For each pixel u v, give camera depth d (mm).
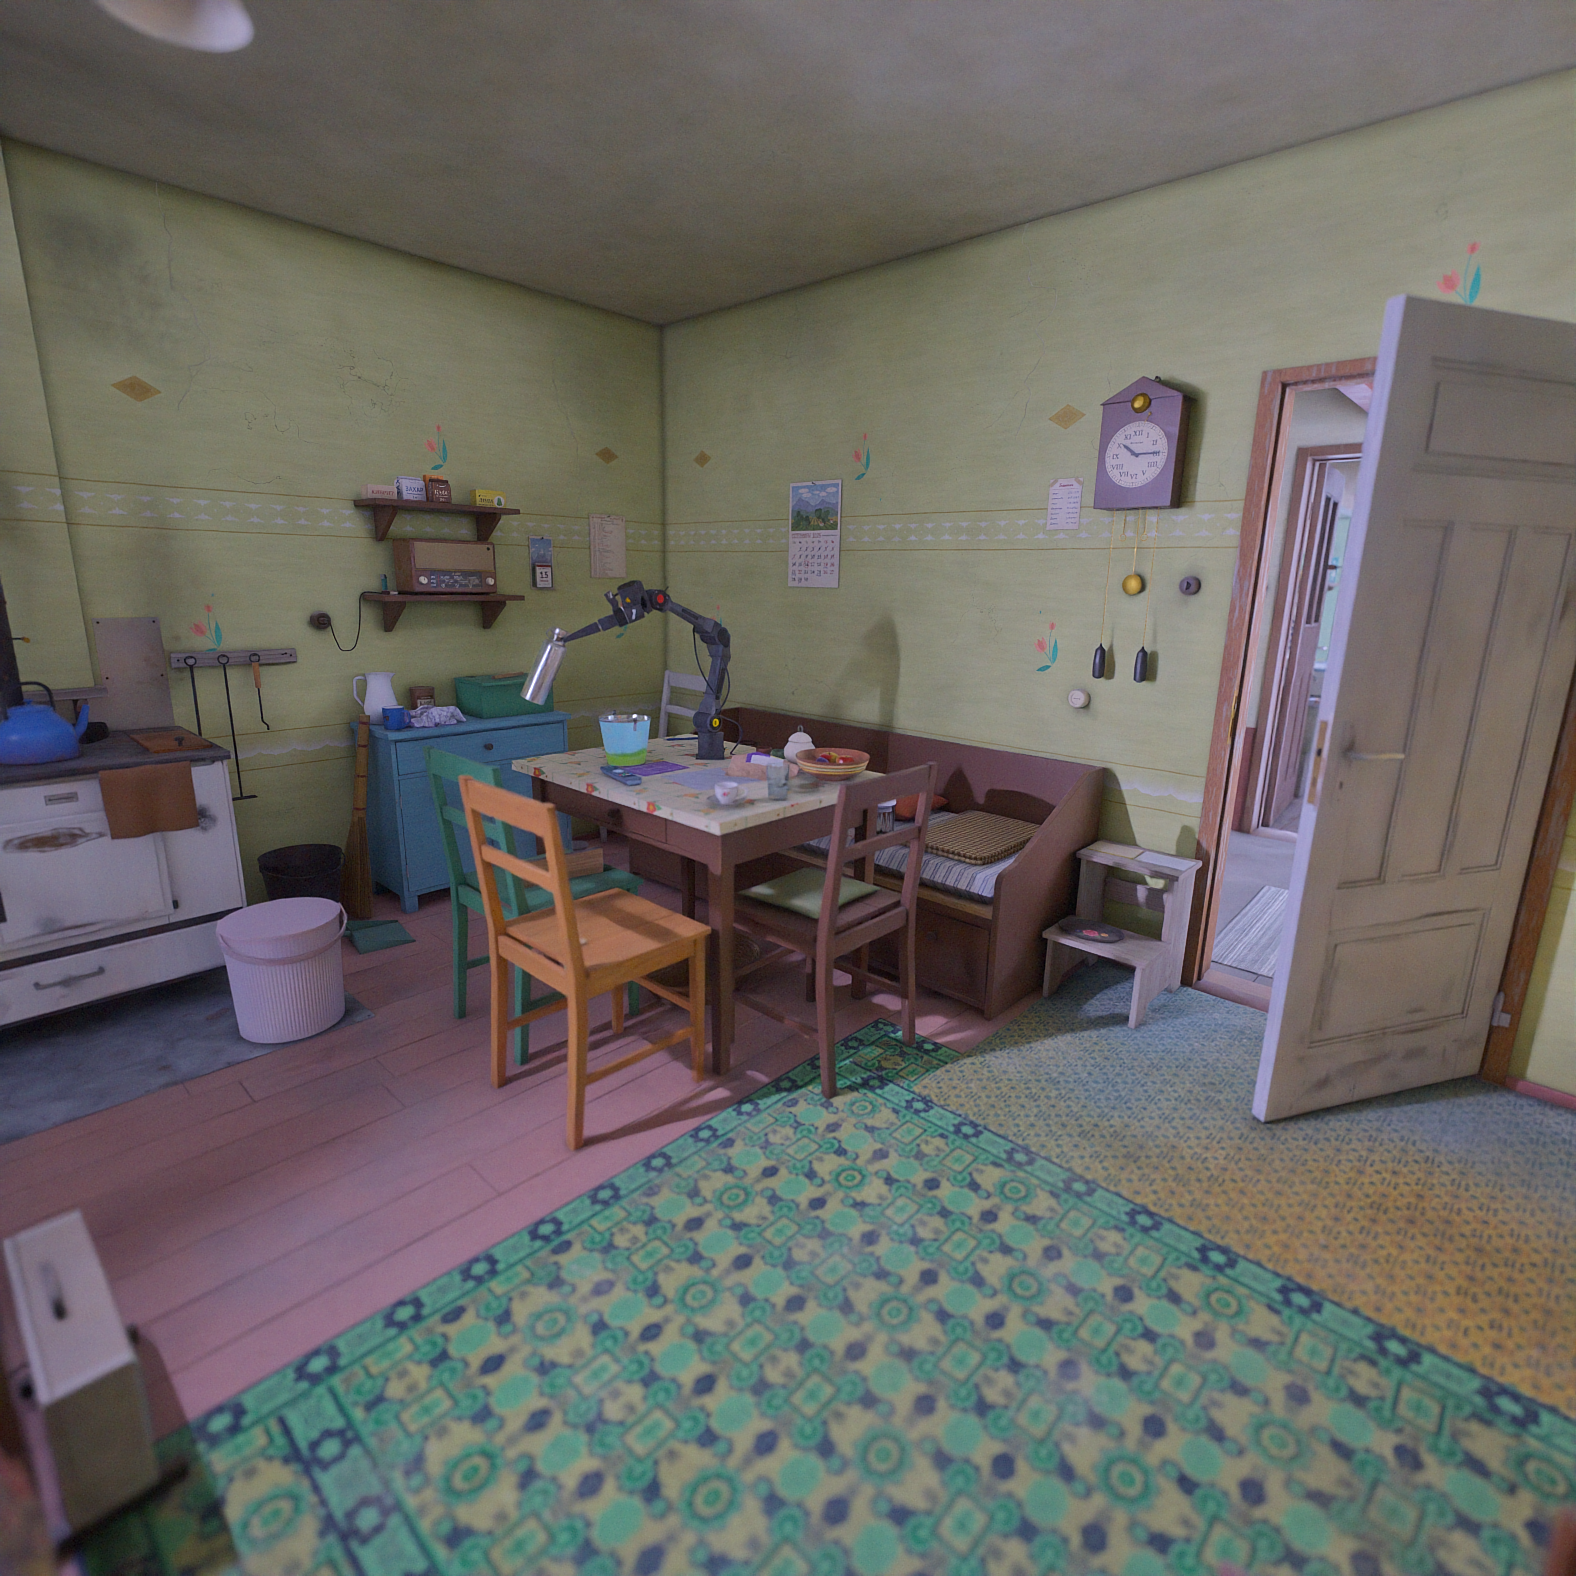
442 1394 1423
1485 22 1844
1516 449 1920
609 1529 1227
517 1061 2391
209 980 2834
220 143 2490
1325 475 4446
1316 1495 1294
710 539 4229
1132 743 2958
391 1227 1789
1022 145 2403
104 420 2753
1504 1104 2296
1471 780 2124
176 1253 1710
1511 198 2102
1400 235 2256
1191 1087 2343
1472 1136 2157
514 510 3608
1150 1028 2651
